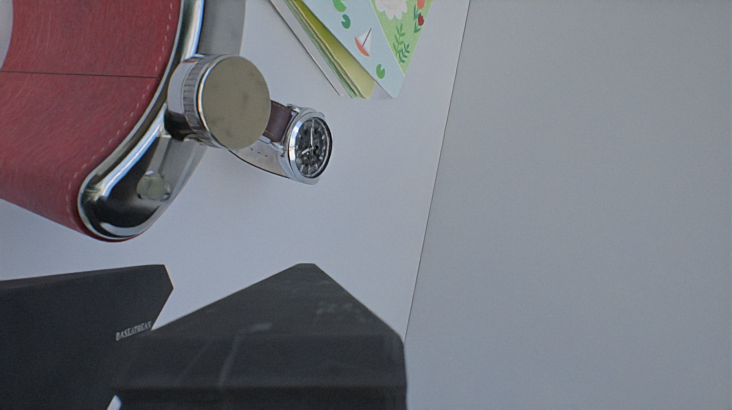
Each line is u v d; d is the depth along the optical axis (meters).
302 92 0.327
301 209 0.353
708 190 0.465
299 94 0.325
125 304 0.106
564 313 0.530
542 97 0.560
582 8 0.542
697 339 0.461
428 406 0.613
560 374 0.527
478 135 0.601
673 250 0.477
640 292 0.490
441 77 0.577
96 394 0.094
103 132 0.107
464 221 0.603
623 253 0.502
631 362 0.490
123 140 0.103
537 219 0.553
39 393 0.078
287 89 0.312
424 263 0.631
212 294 0.283
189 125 0.104
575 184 0.533
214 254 0.279
